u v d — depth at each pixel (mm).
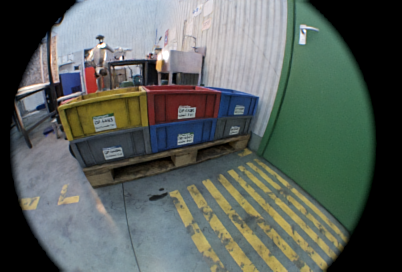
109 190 533
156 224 432
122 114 454
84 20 1775
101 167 488
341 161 359
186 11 1329
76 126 363
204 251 349
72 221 320
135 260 283
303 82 499
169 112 559
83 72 2678
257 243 363
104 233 338
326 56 303
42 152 631
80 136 390
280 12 390
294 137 646
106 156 502
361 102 203
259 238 382
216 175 726
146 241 359
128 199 514
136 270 250
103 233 336
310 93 480
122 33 2888
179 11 1514
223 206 537
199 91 562
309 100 499
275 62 619
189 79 1771
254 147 990
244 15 638
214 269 285
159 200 540
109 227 368
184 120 613
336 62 264
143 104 469
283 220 441
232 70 1007
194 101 591
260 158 914
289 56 506
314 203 492
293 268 222
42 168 491
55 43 758
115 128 466
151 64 2302
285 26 429
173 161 754
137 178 631
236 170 775
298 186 636
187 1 1207
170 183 643
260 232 406
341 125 344
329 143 428
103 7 1836
